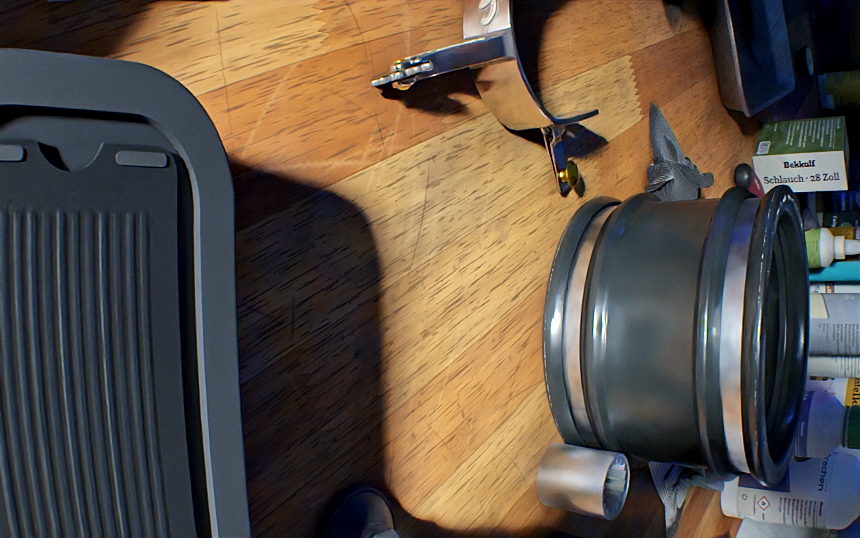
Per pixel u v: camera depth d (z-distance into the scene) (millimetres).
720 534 593
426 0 274
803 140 629
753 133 670
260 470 212
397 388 261
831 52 1124
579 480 315
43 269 115
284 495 219
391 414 258
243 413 208
